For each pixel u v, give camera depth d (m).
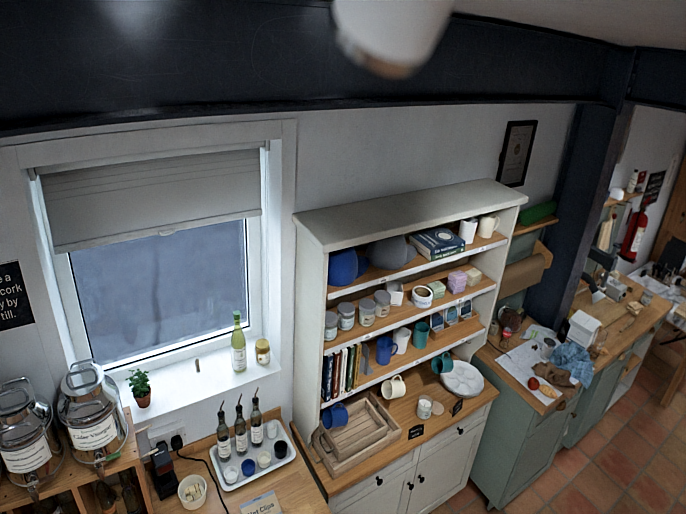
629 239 3.441
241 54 1.111
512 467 2.357
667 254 3.788
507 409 2.332
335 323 1.638
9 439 1.076
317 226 1.493
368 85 1.368
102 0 0.886
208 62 1.073
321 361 1.629
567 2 1.010
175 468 1.672
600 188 2.299
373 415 2.035
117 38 0.935
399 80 1.428
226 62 1.098
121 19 0.924
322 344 1.595
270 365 1.837
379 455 1.906
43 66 0.869
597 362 2.446
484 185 2.026
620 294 3.000
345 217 1.577
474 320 2.277
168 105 1.059
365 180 1.709
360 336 1.714
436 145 1.855
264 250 1.774
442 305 1.950
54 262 1.370
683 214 3.900
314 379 1.686
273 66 1.172
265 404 1.888
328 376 1.690
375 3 0.242
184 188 1.442
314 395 1.714
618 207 3.211
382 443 1.906
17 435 1.087
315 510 1.590
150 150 1.208
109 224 1.345
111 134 1.132
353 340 1.694
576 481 2.801
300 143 1.481
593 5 1.003
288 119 1.413
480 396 2.260
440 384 2.312
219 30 1.056
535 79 1.829
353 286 1.575
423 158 1.842
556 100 1.861
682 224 3.867
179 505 1.544
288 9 1.132
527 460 2.420
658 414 3.356
